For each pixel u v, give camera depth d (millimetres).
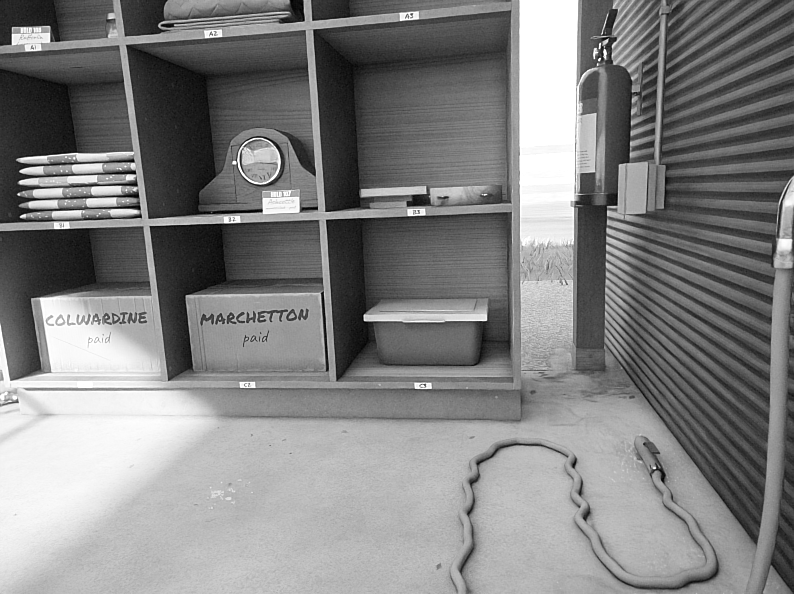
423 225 1964
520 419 1619
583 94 1706
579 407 1696
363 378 1657
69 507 1279
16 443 1639
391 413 1674
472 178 1912
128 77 1573
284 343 1735
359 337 1935
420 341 1729
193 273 1876
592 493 1229
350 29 1492
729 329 1119
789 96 898
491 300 1975
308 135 1968
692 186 1312
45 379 1800
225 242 2082
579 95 1726
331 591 965
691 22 1305
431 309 1732
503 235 1930
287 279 1997
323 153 1548
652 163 1616
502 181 1899
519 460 1387
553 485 1267
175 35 1533
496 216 1922
